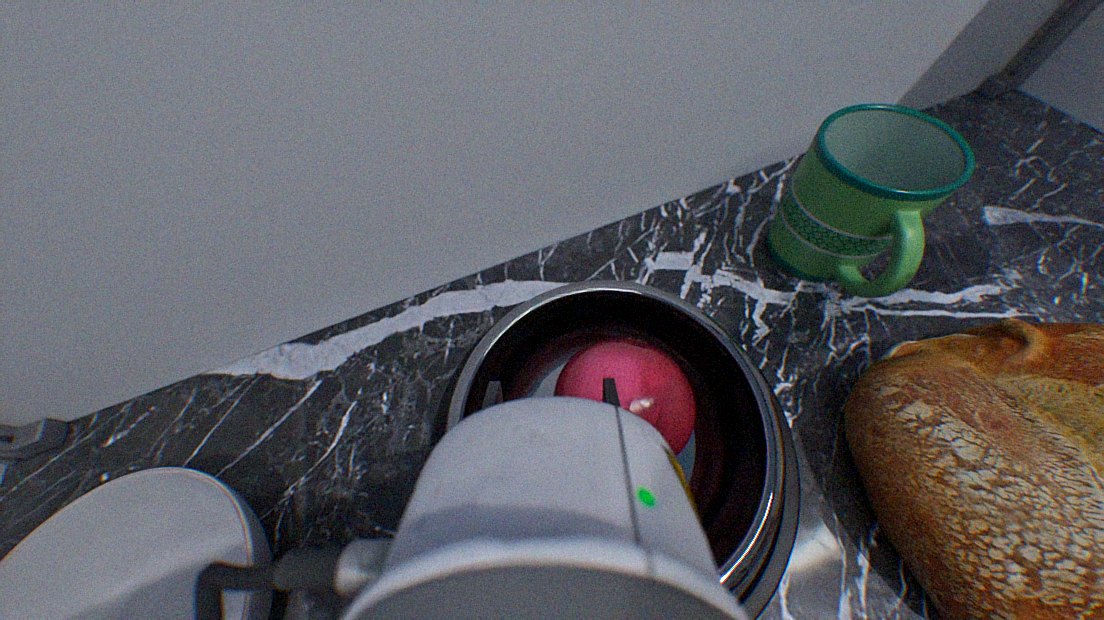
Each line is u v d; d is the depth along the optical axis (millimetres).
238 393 312
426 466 101
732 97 303
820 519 238
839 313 308
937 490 190
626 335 288
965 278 315
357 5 173
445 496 83
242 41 168
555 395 218
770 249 337
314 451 283
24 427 292
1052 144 384
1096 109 384
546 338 284
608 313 282
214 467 283
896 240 239
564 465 84
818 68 314
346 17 175
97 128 173
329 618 231
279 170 217
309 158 218
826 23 281
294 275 279
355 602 62
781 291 322
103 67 158
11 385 262
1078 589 158
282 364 323
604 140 289
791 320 308
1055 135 390
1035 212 343
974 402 195
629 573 54
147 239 220
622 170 322
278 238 251
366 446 282
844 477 249
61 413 300
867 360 286
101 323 251
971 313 299
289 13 167
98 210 199
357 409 297
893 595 217
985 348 216
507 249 346
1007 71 418
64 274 218
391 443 282
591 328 290
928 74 377
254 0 159
